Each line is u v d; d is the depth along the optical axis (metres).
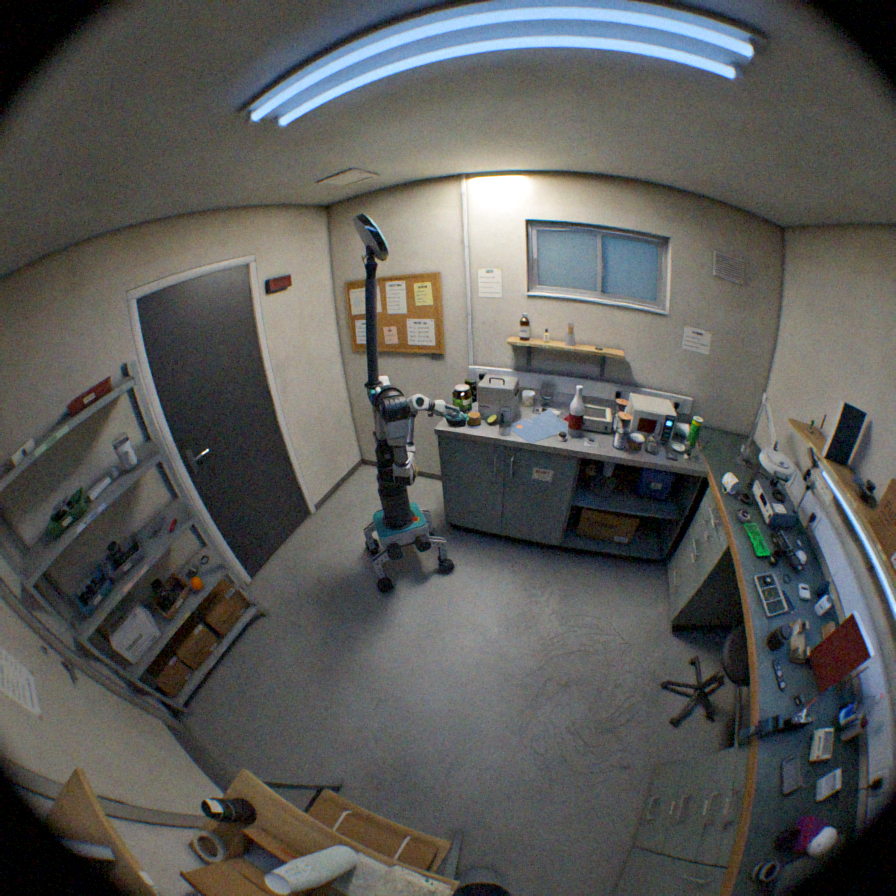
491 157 1.205
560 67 0.345
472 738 1.044
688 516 2.102
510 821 0.593
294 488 2.291
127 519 0.941
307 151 0.817
